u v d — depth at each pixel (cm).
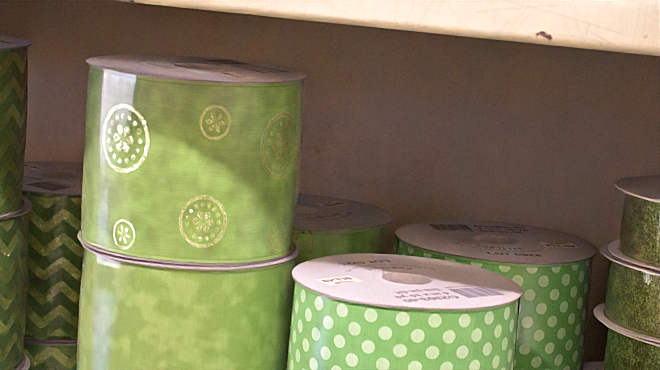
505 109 121.9
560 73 119.9
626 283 94.3
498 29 73.3
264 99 90.0
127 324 91.1
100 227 91.8
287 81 91.0
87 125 92.8
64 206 109.4
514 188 122.4
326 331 86.6
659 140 117.7
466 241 102.3
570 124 120.1
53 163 120.3
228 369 91.6
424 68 123.9
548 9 72.3
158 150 89.1
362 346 85.4
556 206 121.3
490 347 86.8
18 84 99.1
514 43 120.9
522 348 98.6
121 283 91.0
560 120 120.4
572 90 119.7
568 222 121.1
